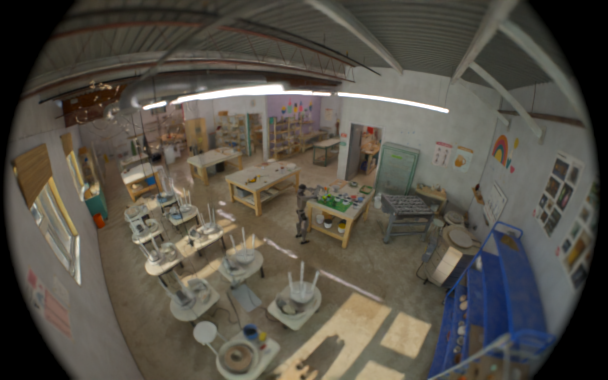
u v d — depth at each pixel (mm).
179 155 8610
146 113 12258
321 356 2013
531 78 1228
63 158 2326
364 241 4090
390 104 4694
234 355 1586
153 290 2622
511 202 2049
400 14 1283
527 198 1589
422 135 4504
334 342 2193
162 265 2700
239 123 8132
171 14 1103
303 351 2080
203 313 2211
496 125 3146
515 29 480
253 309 2638
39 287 536
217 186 6239
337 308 2696
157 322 2123
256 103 7502
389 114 4827
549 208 1057
